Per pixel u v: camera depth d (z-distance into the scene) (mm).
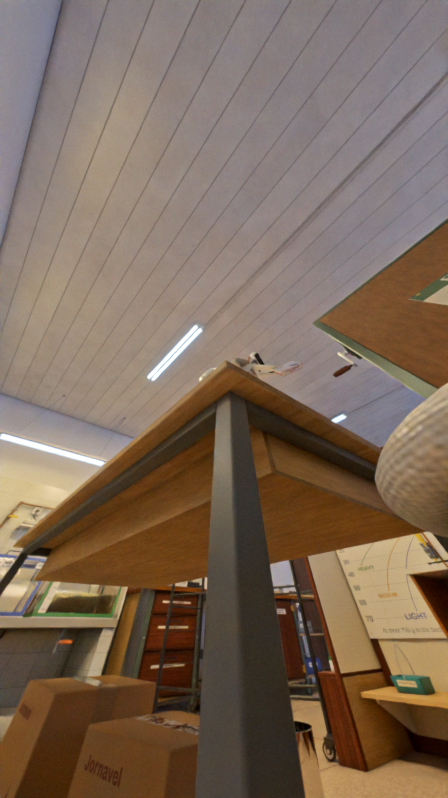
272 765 100
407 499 126
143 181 1871
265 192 1926
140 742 398
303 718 1735
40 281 2389
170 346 2943
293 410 422
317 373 3275
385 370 578
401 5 1358
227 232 2115
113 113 1626
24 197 1931
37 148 1739
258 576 162
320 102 1603
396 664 1459
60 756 498
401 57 1481
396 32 1419
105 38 1422
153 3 1347
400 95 1585
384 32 1418
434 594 1340
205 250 2212
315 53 1467
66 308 2588
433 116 1652
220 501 216
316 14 1374
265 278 2392
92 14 1367
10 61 1338
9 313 2621
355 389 3499
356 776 1026
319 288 2468
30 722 563
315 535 558
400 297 716
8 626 1646
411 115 1641
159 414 3846
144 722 486
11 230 2087
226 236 2136
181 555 683
